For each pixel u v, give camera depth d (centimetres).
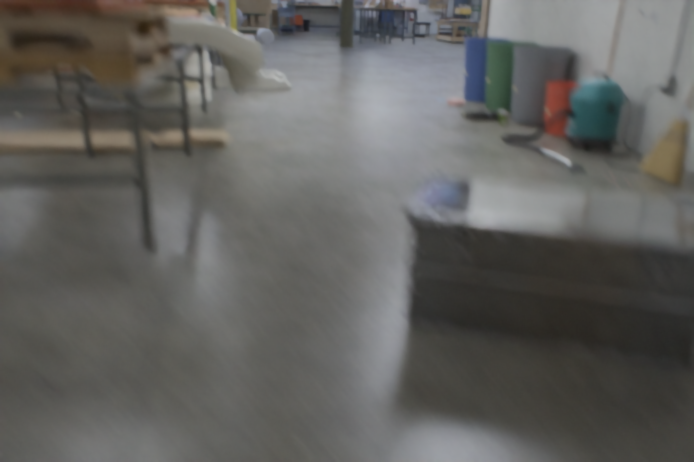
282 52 1155.5
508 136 427.4
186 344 162.1
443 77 803.3
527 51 466.5
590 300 157.7
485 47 573.8
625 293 154.3
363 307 184.3
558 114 400.9
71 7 192.7
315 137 419.7
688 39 353.6
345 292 193.7
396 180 320.3
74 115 477.9
